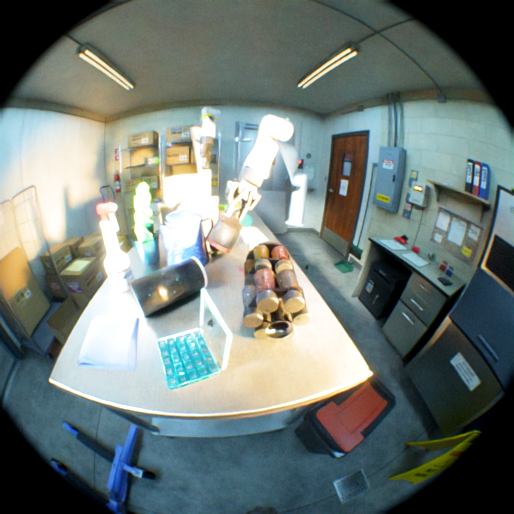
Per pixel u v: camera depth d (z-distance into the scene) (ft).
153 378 0.865
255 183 1.684
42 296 3.163
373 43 1.383
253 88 6.211
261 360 1.084
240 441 2.124
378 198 5.859
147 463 1.284
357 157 7.014
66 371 0.640
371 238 4.927
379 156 5.276
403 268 4.889
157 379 0.865
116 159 7.861
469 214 2.279
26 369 1.423
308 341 1.224
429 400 1.588
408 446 1.104
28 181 2.421
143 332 1.187
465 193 2.031
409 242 4.896
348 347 1.138
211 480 1.278
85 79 2.056
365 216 7.021
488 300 1.043
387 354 3.665
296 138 9.344
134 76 3.421
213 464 1.612
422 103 2.519
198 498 0.842
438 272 3.067
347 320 5.071
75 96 2.654
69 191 5.110
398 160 4.411
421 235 4.319
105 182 8.241
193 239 1.910
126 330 1.143
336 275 7.494
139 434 1.824
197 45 2.581
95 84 2.709
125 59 2.171
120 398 0.666
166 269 1.444
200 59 3.439
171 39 1.996
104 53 1.374
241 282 1.894
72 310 3.380
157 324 1.287
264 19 1.543
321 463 1.536
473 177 1.686
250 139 8.729
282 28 1.859
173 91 5.761
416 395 2.220
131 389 0.749
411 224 4.725
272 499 0.918
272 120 1.466
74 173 5.199
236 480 1.330
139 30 1.138
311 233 12.315
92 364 0.789
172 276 1.409
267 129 1.499
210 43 2.574
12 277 1.875
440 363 1.728
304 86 5.069
